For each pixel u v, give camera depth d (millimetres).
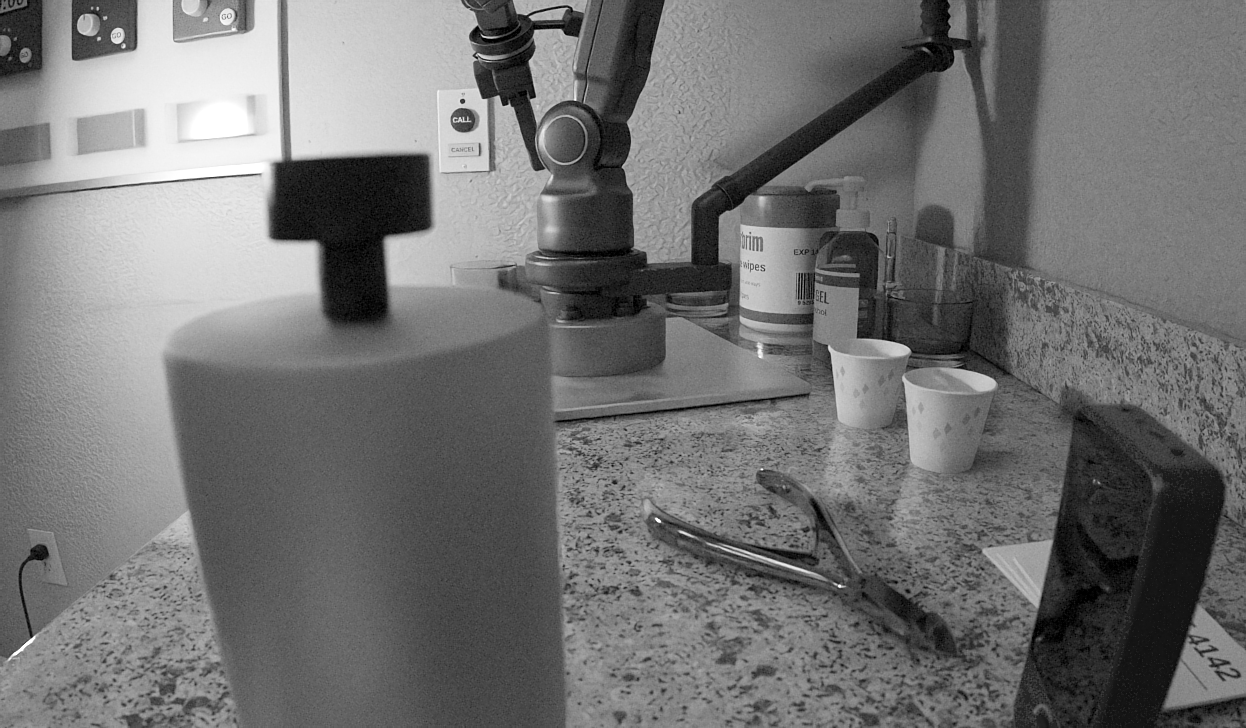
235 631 125
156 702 253
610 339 669
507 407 128
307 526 114
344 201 125
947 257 847
